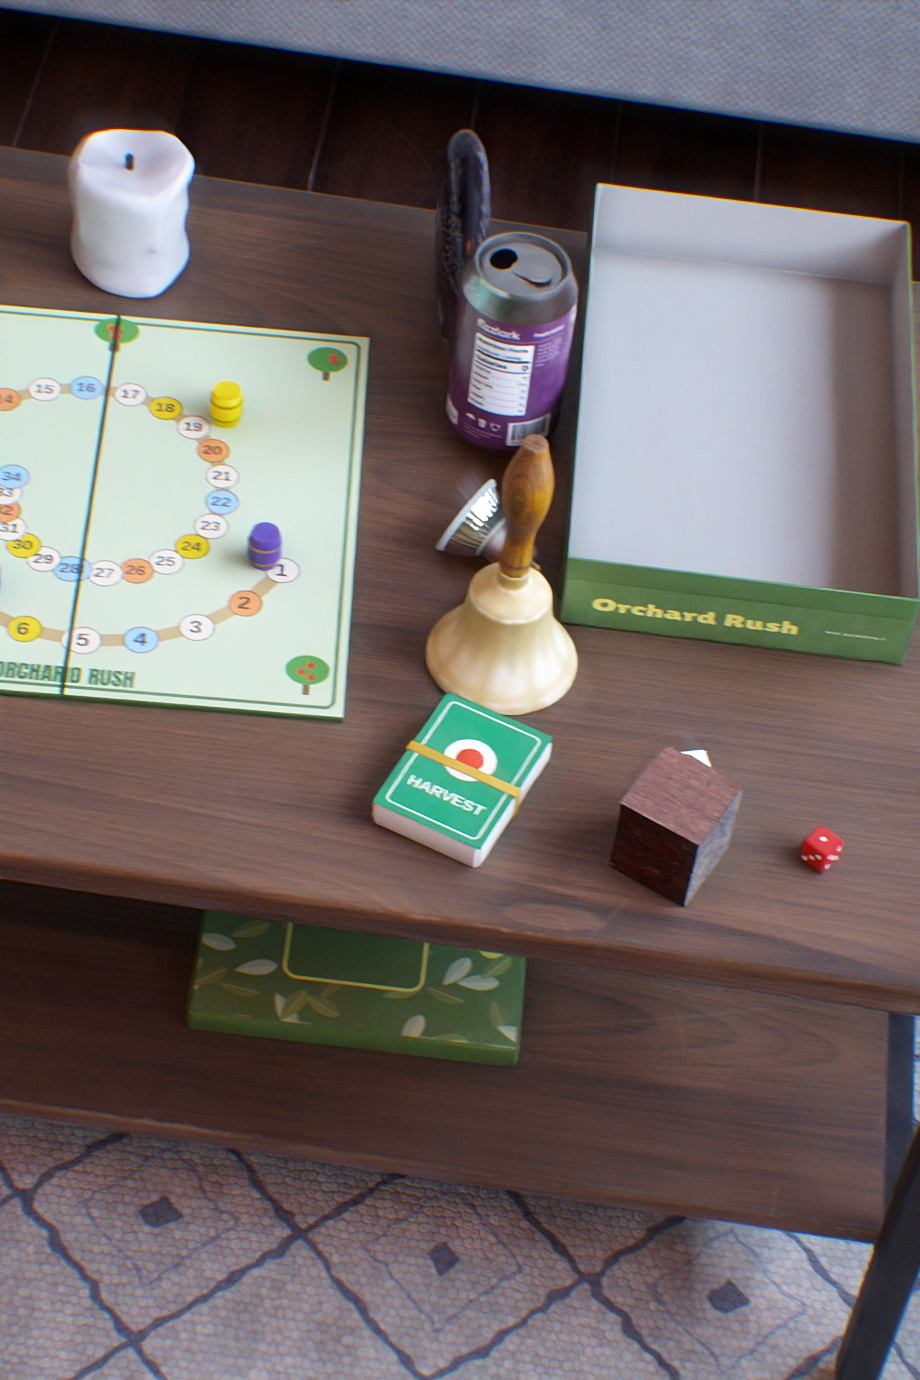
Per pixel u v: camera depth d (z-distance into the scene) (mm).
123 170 1802
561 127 2682
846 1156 1806
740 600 1658
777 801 1613
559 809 1596
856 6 2396
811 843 1576
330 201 1905
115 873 1545
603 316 1853
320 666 1641
